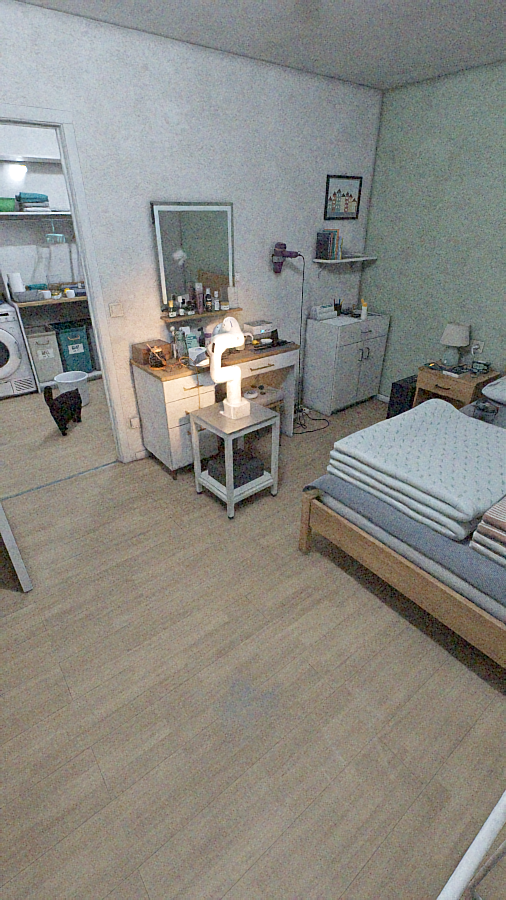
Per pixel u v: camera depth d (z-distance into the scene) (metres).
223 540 2.313
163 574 2.097
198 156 2.502
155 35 2.137
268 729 1.463
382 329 3.655
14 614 1.892
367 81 2.911
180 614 1.887
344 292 3.737
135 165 2.315
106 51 2.041
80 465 3.017
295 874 1.142
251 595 1.978
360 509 1.827
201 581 2.056
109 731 1.461
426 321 3.421
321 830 1.223
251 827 1.230
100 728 1.470
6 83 1.870
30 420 3.685
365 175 3.351
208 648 1.738
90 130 2.127
